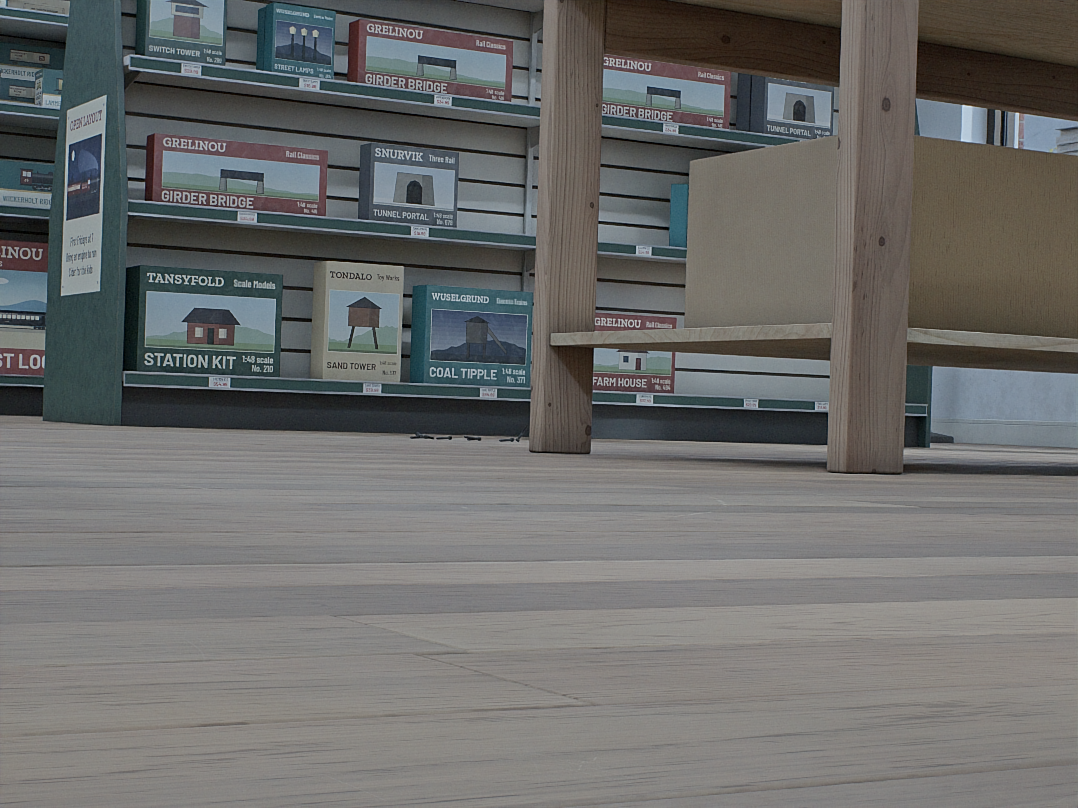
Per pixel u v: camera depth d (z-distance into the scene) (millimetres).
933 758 342
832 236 2574
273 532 897
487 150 5037
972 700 417
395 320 4680
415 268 4939
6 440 2537
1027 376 7349
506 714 376
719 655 485
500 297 4826
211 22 4458
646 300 5289
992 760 342
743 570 761
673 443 4530
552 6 2915
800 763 333
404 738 345
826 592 674
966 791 314
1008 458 3952
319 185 4594
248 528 911
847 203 2302
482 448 3121
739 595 652
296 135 4771
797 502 1420
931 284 2569
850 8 2308
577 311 2934
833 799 303
